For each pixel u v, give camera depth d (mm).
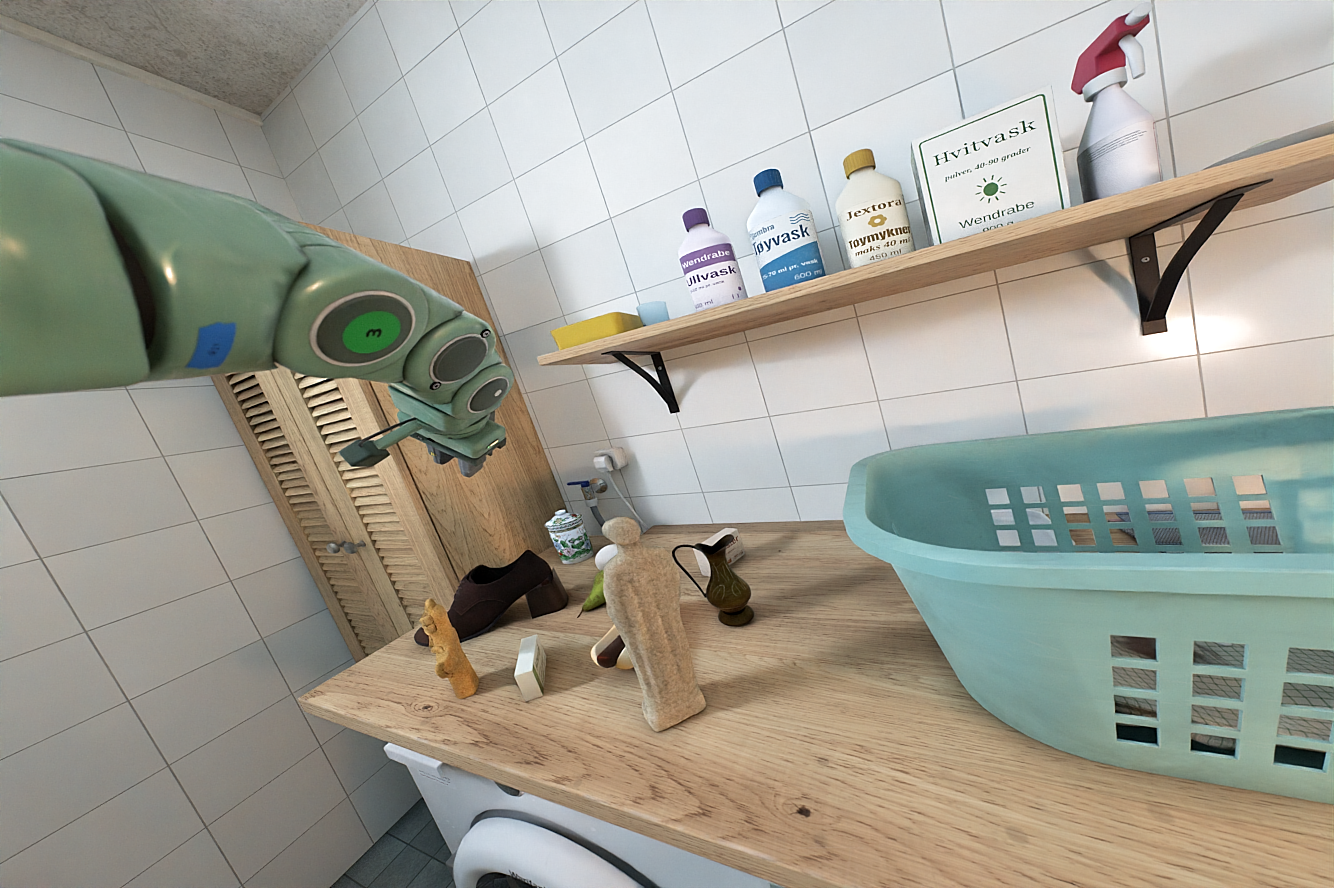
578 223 891
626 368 943
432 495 825
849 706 382
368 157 1079
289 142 1183
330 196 1177
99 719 775
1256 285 533
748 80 694
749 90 698
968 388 690
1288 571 185
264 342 163
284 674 1004
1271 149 391
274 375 866
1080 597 239
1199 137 519
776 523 884
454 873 572
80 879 725
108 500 838
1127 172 448
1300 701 283
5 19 846
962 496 520
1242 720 240
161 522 891
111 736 782
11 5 833
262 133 1213
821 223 709
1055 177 474
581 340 734
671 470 971
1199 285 553
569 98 824
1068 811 268
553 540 873
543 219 923
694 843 300
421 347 246
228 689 921
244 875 883
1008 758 309
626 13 740
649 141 786
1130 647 334
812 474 838
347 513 903
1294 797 251
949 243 466
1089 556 224
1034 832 261
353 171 1114
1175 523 438
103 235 116
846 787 310
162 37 945
